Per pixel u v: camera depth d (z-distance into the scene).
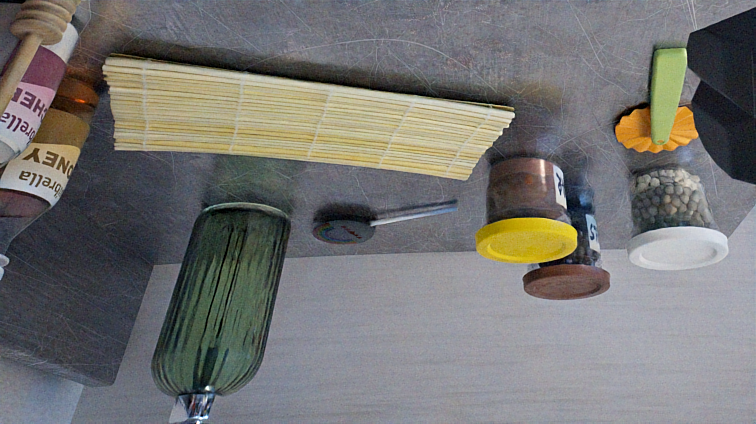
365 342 0.684
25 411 0.585
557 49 0.408
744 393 0.670
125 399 0.654
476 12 0.375
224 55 0.402
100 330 0.611
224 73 0.402
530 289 0.599
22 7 0.338
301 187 0.561
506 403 0.657
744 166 0.072
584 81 0.439
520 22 0.384
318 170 0.536
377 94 0.426
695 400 0.665
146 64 0.390
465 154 0.504
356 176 0.548
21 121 0.332
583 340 0.691
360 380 0.665
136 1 0.359
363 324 0.693
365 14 0.374
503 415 0.651
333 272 0.722
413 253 0.736
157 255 0.673
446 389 0.662
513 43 0.401
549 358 0.680
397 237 0.666
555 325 0.698
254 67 0.414
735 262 0.743
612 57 0.416
